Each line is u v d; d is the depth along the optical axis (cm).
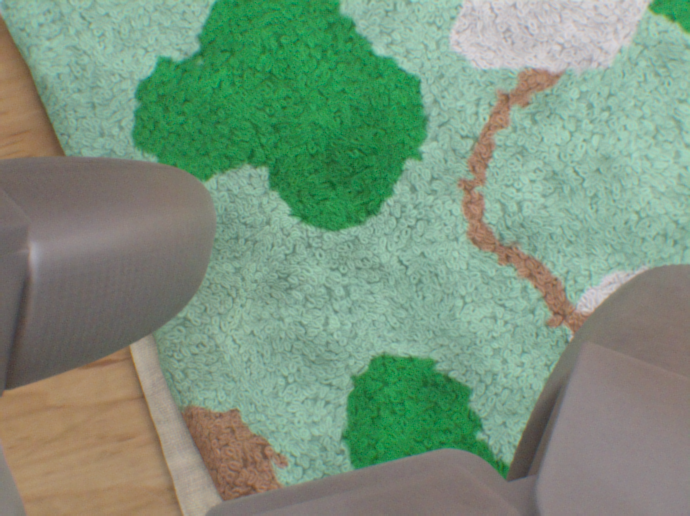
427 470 12.3
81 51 34.5
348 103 33.6
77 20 34.6
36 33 34.6
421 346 32.7
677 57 32.7
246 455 32.9
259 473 32.8
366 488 11.3
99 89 34.4
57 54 34.5
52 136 35.5
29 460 34.6
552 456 12.1
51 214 19.0
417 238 33.0
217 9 34.3
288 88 33.8
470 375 32.5
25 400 34.8
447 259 32.9
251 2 34.2
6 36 36.0
